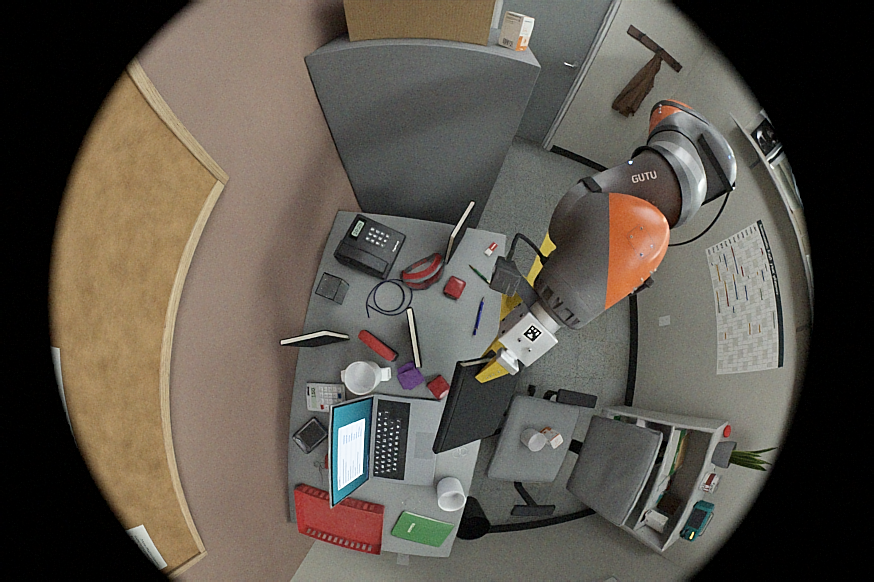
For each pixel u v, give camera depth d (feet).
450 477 2.104
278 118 1.209
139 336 0.484
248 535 0.942
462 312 2.548
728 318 1.787
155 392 0.549
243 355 1.463
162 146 0.386
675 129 0.478
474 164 2.342
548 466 2.869
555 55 3.080
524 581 1.717
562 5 1.456
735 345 1.502
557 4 1.487
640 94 2.549
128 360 0.389
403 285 2.596
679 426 2.029
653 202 0.675
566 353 4.832
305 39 0.899
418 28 0.985
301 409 2.225
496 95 1.420
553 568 1.887
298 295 2.285
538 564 2.131
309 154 1.830
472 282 2.630
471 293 2.600
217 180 0.878
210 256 1.025
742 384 1.095
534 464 2.871
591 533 2.655
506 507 3.914
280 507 1.686
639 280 0.644
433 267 2.412
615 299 0.720
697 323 2.675
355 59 1.153
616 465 1.865
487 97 1.461
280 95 1.089
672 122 0.493
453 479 2.062
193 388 0.898
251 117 0.944
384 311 2.513
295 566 1.459
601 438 2.372
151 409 0.488
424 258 2.612
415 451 2.133
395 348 2.435
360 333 2.322
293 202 1.838
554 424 3.050
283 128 1.321
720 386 1.675
